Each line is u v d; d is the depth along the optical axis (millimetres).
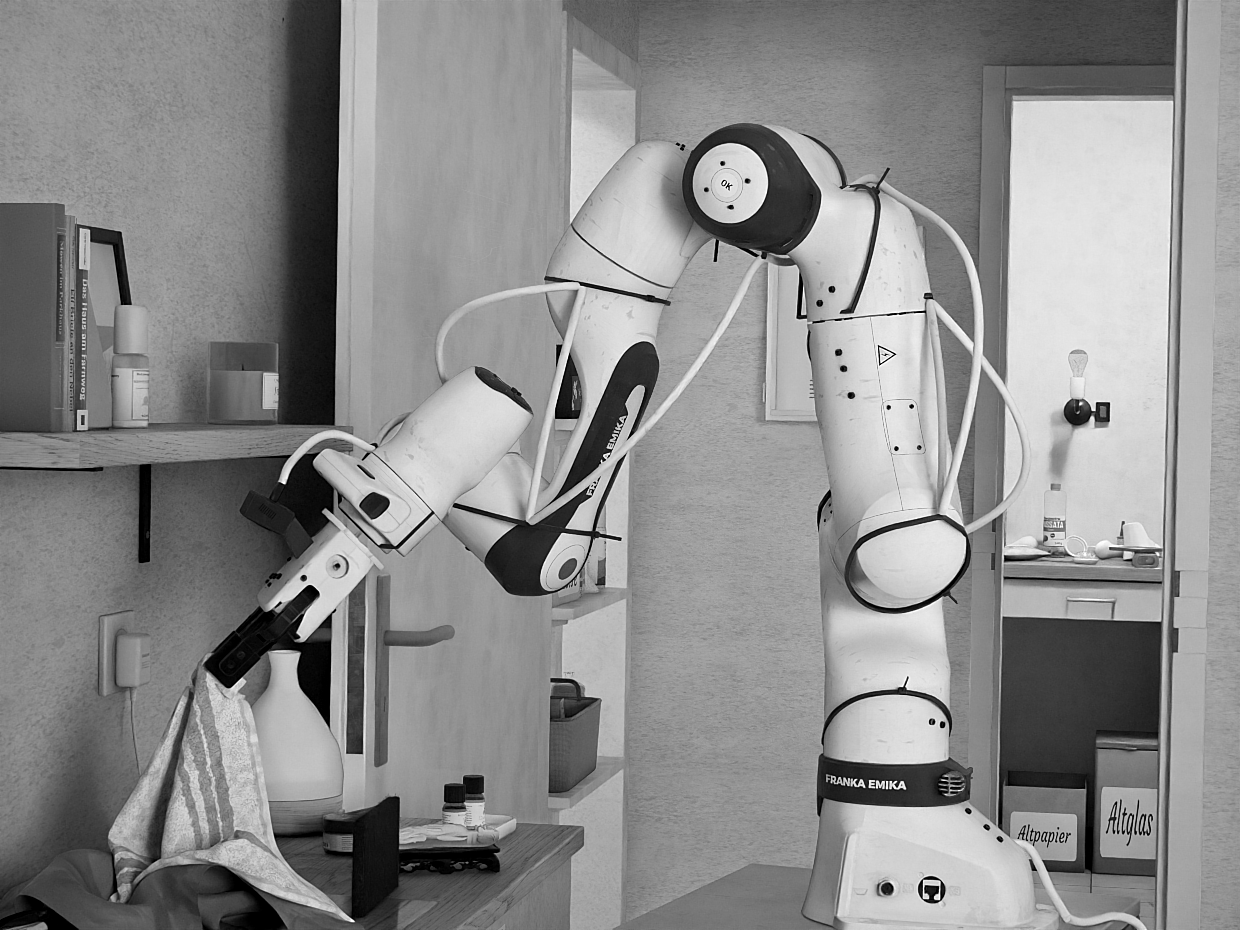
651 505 5817
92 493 2721
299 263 3401
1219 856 3872
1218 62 3834
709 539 5796
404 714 3230
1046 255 8022
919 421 2273
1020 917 2265
